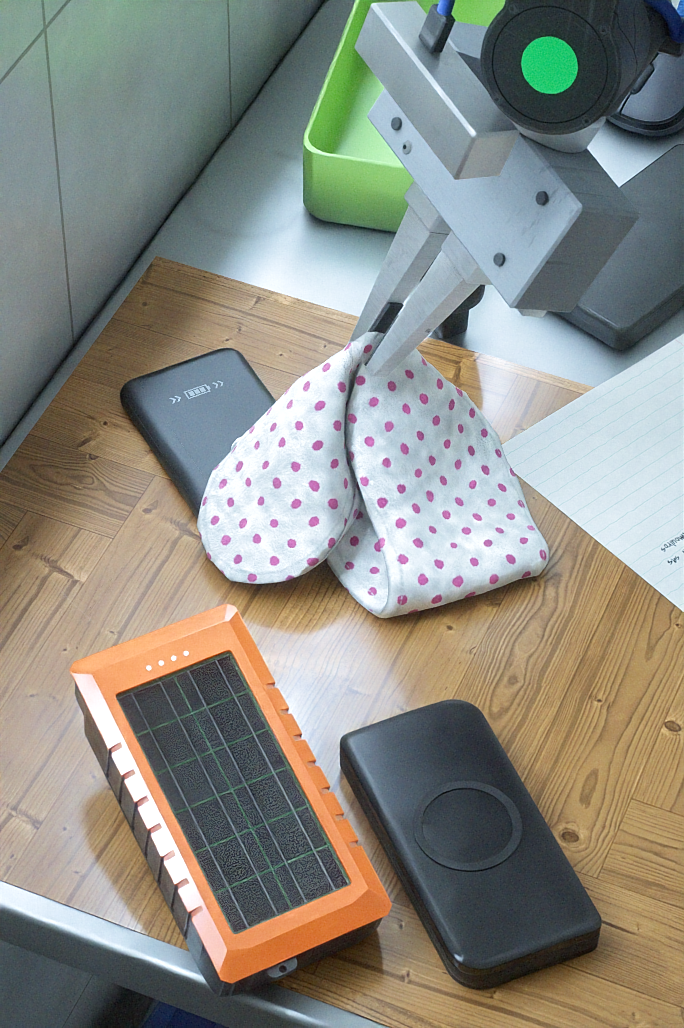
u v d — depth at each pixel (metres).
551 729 1.166
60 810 1.131
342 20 1.533
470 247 1.124
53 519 1.251
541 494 1.266
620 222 1.098
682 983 1.075
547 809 1.136
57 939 1.097
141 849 1.093
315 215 1.403
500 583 1.213
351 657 1.194
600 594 1.223
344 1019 1.062
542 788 1.143
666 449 1.289
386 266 1.184
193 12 1.362
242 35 1.442
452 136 1.051
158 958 1.081
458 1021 1.061
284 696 1.177
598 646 1.200
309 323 1.350
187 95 1.390
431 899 1.079
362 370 1.199
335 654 1.195
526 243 1.099
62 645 1.196
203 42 1.388
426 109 1.063
